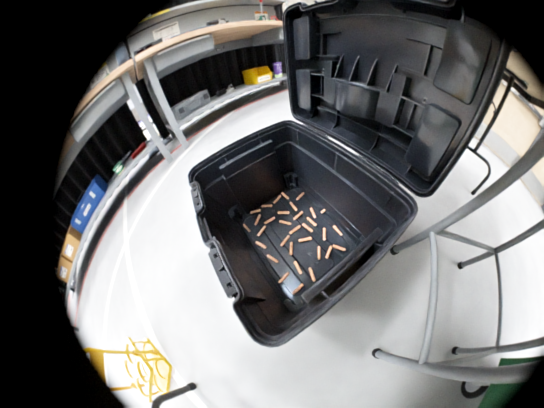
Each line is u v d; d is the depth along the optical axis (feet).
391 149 0.932
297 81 1.004
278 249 1.507
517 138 2.060
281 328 0.688
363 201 1.147
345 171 1.159
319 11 0.390
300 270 1.367
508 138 2.487
